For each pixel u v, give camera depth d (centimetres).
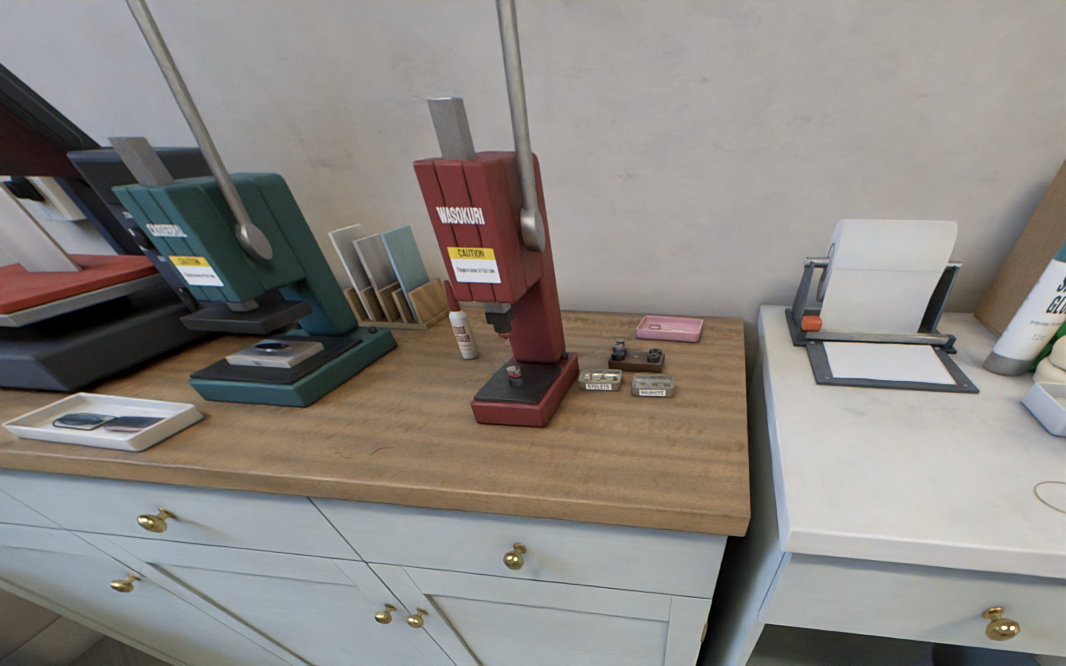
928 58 48.1
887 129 52.9
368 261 63.3
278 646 86.6
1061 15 44.7
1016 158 53.4
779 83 51.1
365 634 76.0
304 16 52.1
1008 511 33.5
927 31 46.7
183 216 39.4
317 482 40.8
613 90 53.5
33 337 51.4
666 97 53.3
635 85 52.9
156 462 42.1
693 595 49.7
